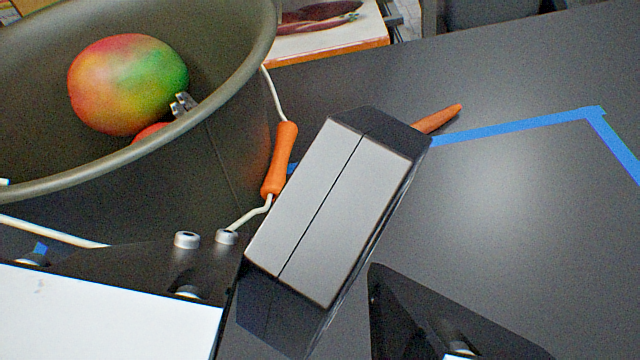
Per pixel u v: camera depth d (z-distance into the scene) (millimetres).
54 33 468
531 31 702
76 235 338
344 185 120
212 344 68
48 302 67
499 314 403
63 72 484
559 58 643
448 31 1847
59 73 482
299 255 117
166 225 354
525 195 488
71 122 503
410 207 504
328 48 859
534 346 101
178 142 308
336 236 117
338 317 428
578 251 432
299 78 726
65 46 477
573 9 724
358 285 448
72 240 285
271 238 119
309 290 115
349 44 857
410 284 128
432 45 724
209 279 95
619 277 407
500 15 1799
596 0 2048
